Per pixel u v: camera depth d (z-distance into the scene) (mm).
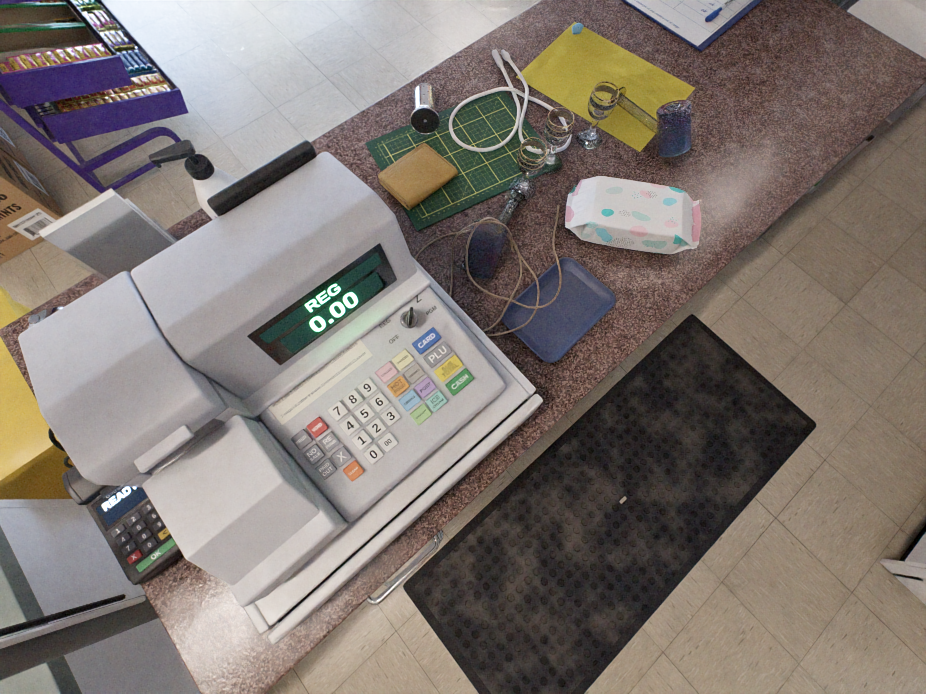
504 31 937
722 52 924
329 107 2124
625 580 1450
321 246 421
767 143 844
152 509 570
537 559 1467
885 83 900
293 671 1362
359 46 2263
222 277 409
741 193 805
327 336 479
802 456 1600
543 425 658
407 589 1437
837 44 936
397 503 511
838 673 1380
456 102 869
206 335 391
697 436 1610
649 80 894
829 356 1730
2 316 869
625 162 825
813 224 1935
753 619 1425
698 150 837
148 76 1786
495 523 1502
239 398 456
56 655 534
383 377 491
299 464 469
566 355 696
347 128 844
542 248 761
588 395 1665
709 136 849
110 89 1729
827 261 1873
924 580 1376
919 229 1933
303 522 431
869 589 1459
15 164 1823
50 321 411
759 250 1888
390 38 2285
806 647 1402
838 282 1840
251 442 418
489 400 522
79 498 560
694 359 1710
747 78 900
